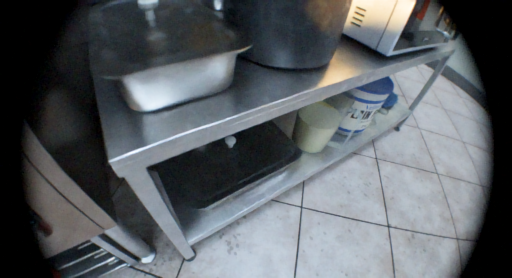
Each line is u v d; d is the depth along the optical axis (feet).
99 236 1.164
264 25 0.914
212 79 0.798
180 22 0.885
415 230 2.131
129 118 0.751
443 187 2.563
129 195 2.096
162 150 0.719
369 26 1.301
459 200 2.442
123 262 1.611
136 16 0.922
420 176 2.649
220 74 0.802
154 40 0.743
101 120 0.732
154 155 0.714
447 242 2.049
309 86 1.008
